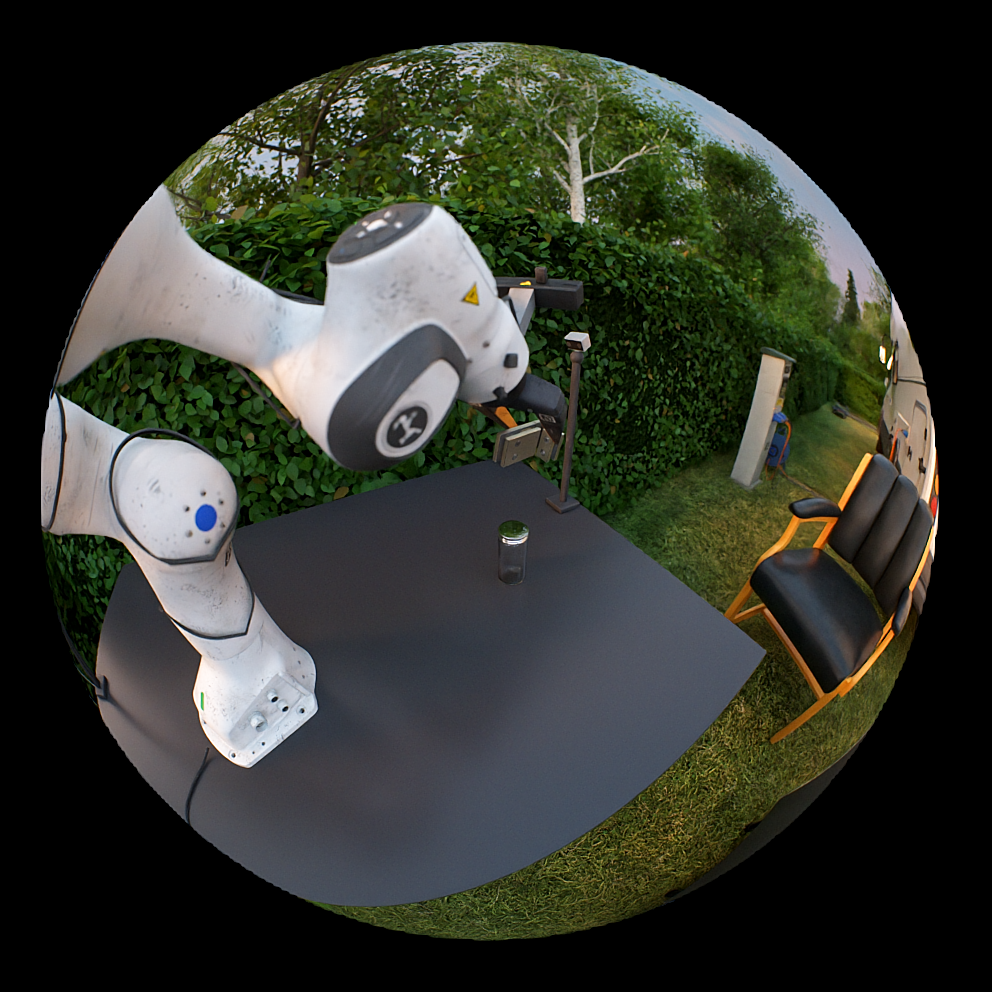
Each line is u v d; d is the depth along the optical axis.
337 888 0.139
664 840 0.513
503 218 0.870
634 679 0.403
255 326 0.186
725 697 0.348
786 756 0.601
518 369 0.276
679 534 1.766
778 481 2.272
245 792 0.226
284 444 0.830
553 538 0.683
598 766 0.302
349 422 0.176
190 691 0.330
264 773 0.261
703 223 4.352
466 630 0.494
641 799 0.664
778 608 0.779
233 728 0.263
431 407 0.206
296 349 0.193
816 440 3.228
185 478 0.172
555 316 1.106
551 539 0.681
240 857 0.110
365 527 0.720
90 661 0.522
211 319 0.152
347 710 0.367
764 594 0.851
